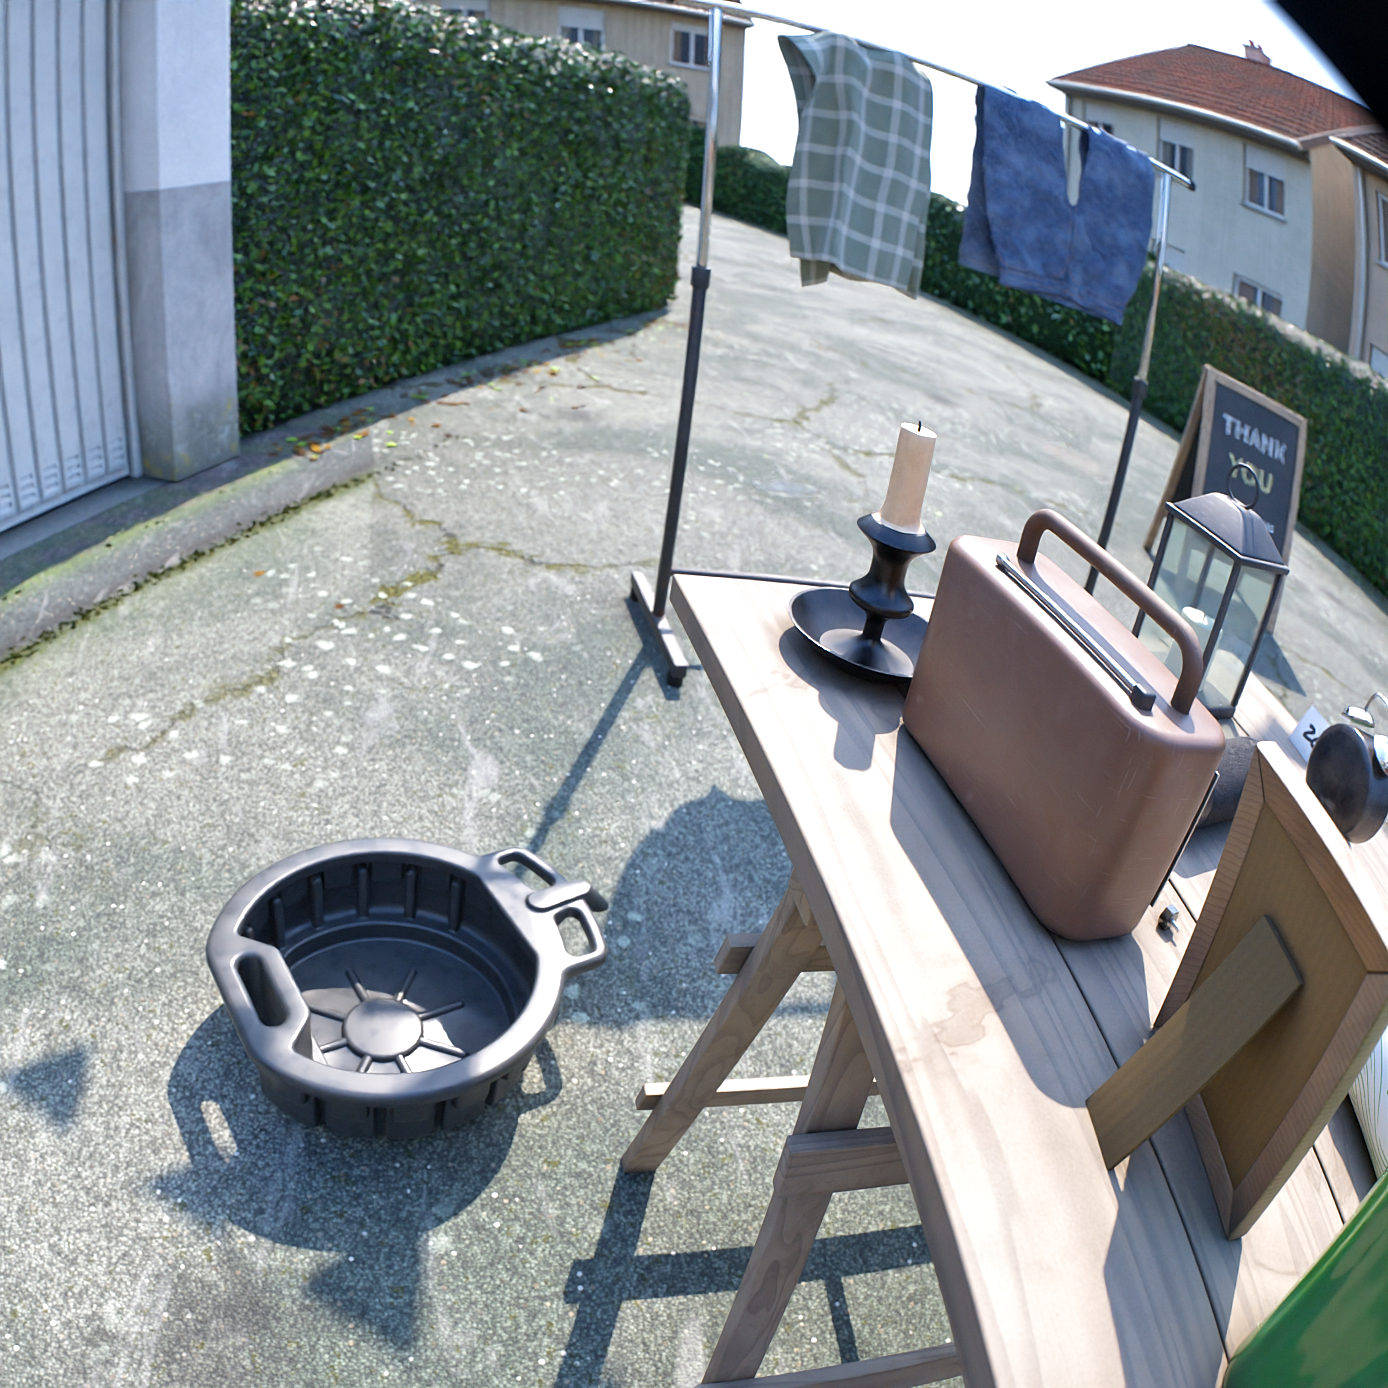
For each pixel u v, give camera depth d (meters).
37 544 2.700
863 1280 1.113
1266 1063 0.338
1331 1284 0.234
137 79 2.181
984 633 0.558
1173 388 5.770
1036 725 0.514
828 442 3.681
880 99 1.399
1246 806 0.355
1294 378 4.209
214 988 1.483
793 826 0.607
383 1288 1.134
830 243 1.575
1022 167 1.426
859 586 0.725
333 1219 1.205
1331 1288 0.232
